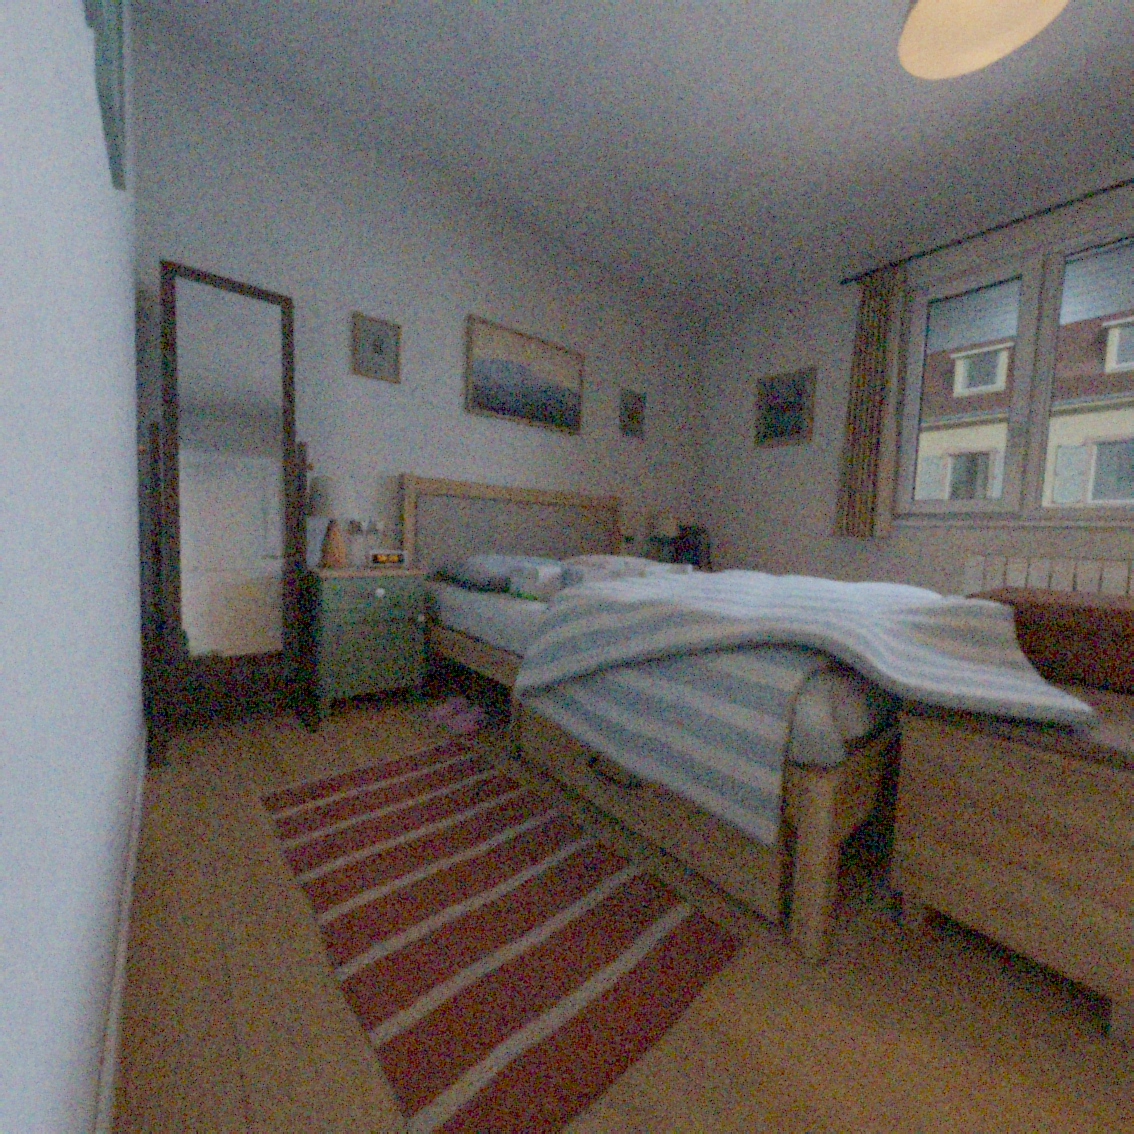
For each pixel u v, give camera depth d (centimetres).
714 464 377.0
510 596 196.0
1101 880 74.2
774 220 261.0
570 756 136.7
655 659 111.8
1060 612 107.7
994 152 211.1
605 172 230.8
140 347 171.9
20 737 30.6
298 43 174.2
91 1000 54.4
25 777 31.5
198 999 75.6
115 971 72.4
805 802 85.9
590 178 235.0
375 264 220.3
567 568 193.0
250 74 186.2
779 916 91.1
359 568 189.6
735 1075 67.6
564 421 294.5
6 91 30.1
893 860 95.6
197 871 103.2
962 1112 64.1
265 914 92.5
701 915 95.3
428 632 210.3
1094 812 74.7
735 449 362.9
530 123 204.7
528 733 152.7
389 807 128.4
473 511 253.8
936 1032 74.6
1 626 27.5
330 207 207.0
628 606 122.8
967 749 86.5
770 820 86.3
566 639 125.5
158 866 104.3
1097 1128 62.9
